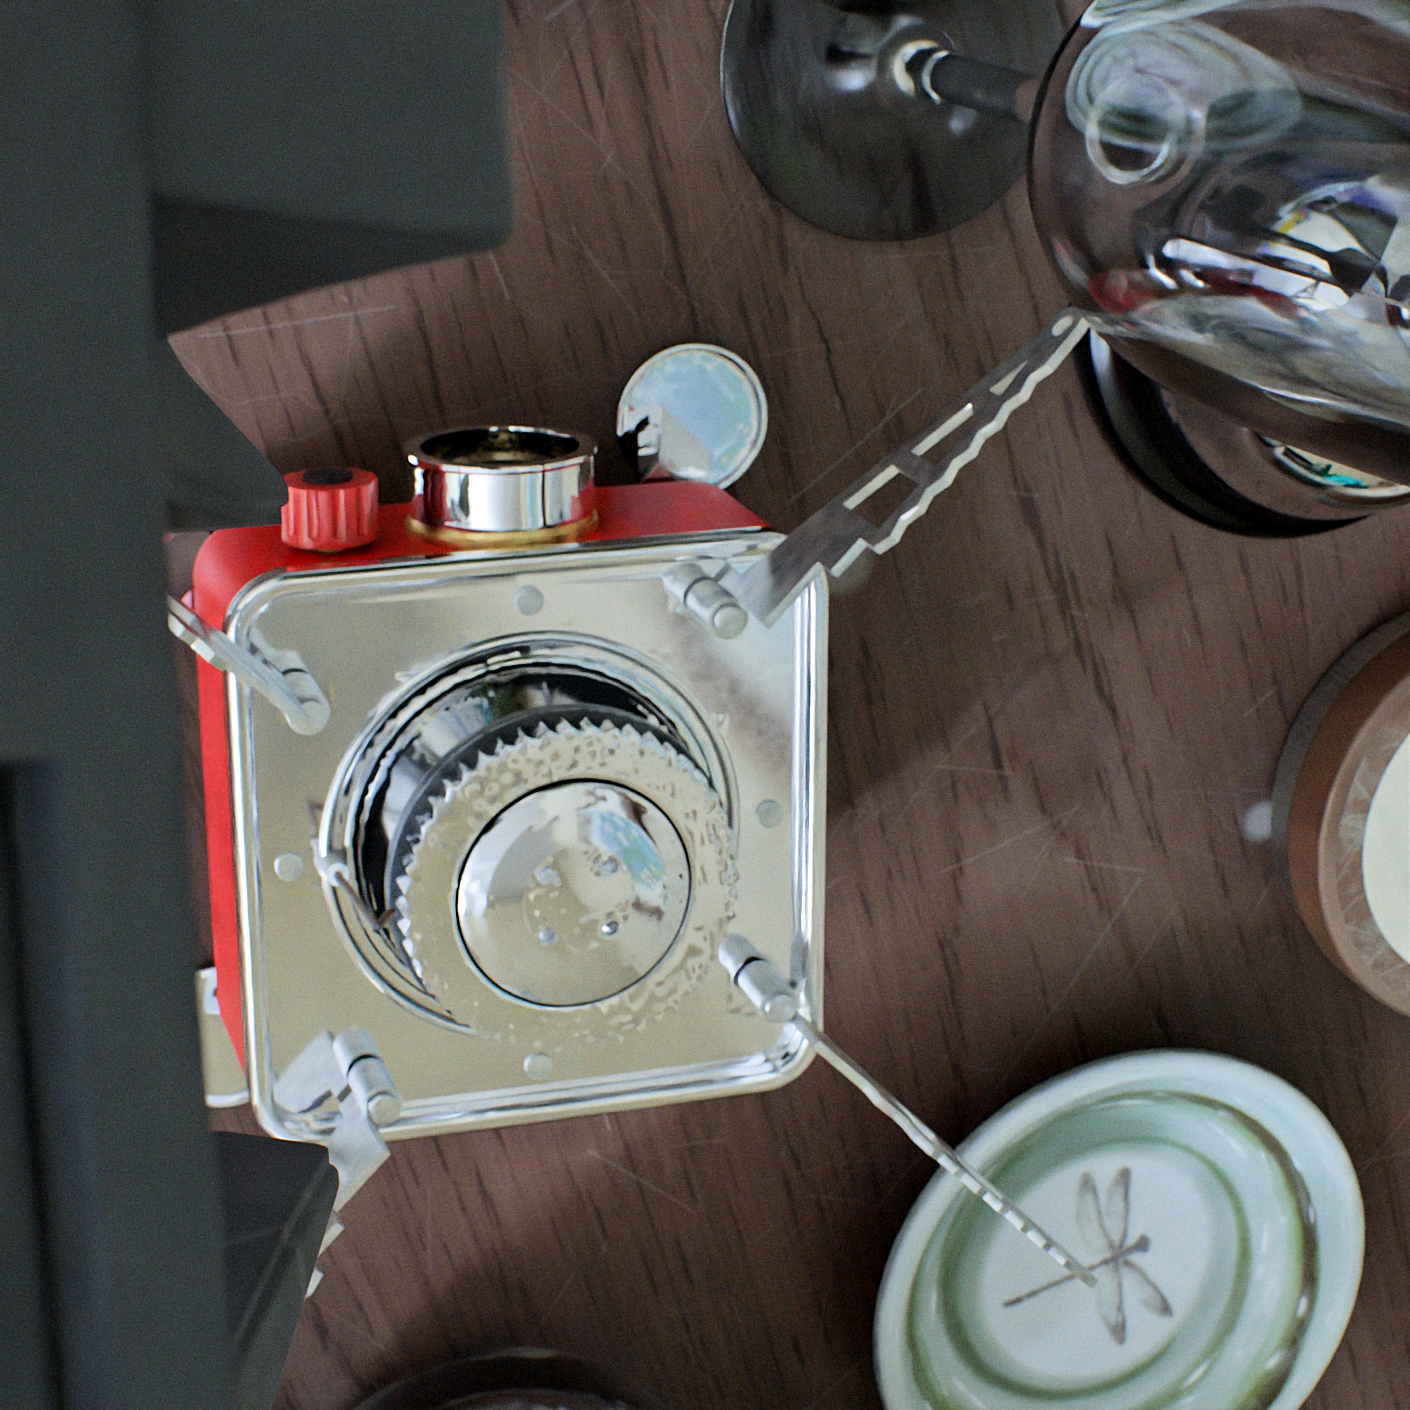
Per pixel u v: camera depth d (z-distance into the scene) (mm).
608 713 422
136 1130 59
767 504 496
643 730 424
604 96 467
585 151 469
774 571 427
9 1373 58
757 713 447
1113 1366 559
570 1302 529
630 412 483
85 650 58
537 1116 452
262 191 63
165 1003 60
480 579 428
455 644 430
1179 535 521
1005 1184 538
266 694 401
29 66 57
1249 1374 561
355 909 437
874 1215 543
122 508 59
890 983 530
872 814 519
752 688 446
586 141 469
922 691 515
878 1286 548
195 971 60
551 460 431
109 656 59
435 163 67
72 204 58
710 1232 534
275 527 443
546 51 462
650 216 475
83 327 58
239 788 422
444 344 472
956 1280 541
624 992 429
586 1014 428
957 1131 543
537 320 475
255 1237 157
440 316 470
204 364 461
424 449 442
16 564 57
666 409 483
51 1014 59
